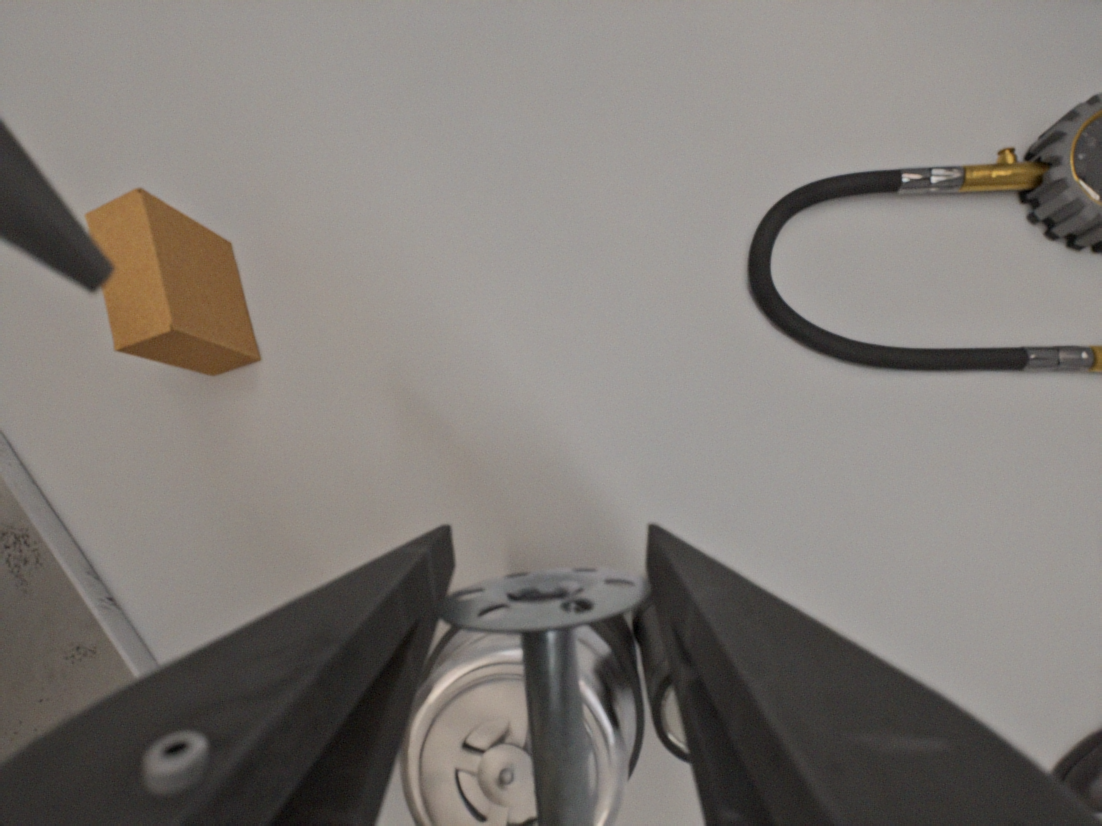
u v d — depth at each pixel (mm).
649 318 326
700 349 322
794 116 331
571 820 96
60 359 354
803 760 51
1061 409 302
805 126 330
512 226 339
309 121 358
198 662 67
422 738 197
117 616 327
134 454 343
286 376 341
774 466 311
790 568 305
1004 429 303
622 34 346
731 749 81
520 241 337
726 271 325
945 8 331
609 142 339
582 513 317
